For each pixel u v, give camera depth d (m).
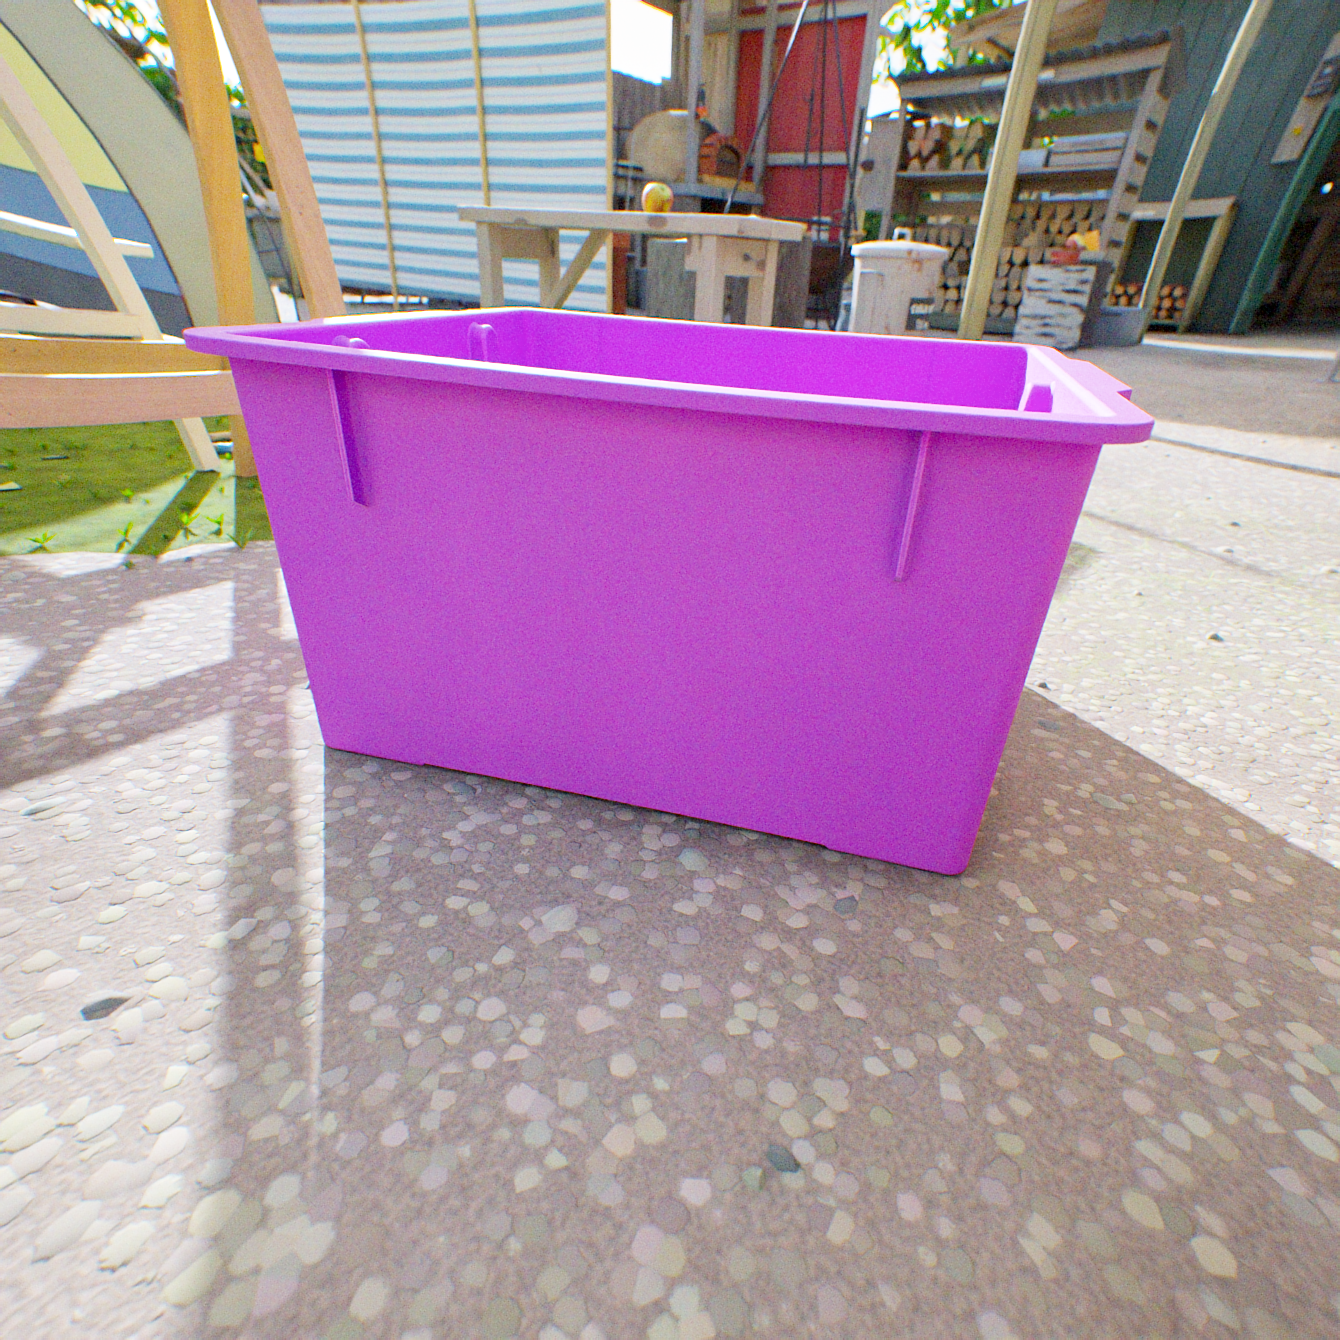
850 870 0.565
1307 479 1.791
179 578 0.970
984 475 0.441
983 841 0.604
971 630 0.482
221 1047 0.421
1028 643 0.479
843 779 0.551
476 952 0.483
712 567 0.506
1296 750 0.751
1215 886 0.575
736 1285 0.337
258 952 0.476
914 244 3.038
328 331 0.619
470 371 0.466
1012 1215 0.368
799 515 0.477
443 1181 0.367
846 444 0.452
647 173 5.943
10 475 1.286
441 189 4.037
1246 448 2.105
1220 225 5.909
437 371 0.471
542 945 0.490
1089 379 0.564
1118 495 1.602
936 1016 0.460
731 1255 0.346
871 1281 0.342
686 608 0.523
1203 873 0.587
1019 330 4.503
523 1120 0.393
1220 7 6.006
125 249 1.291
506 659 0.579
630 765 0.594
